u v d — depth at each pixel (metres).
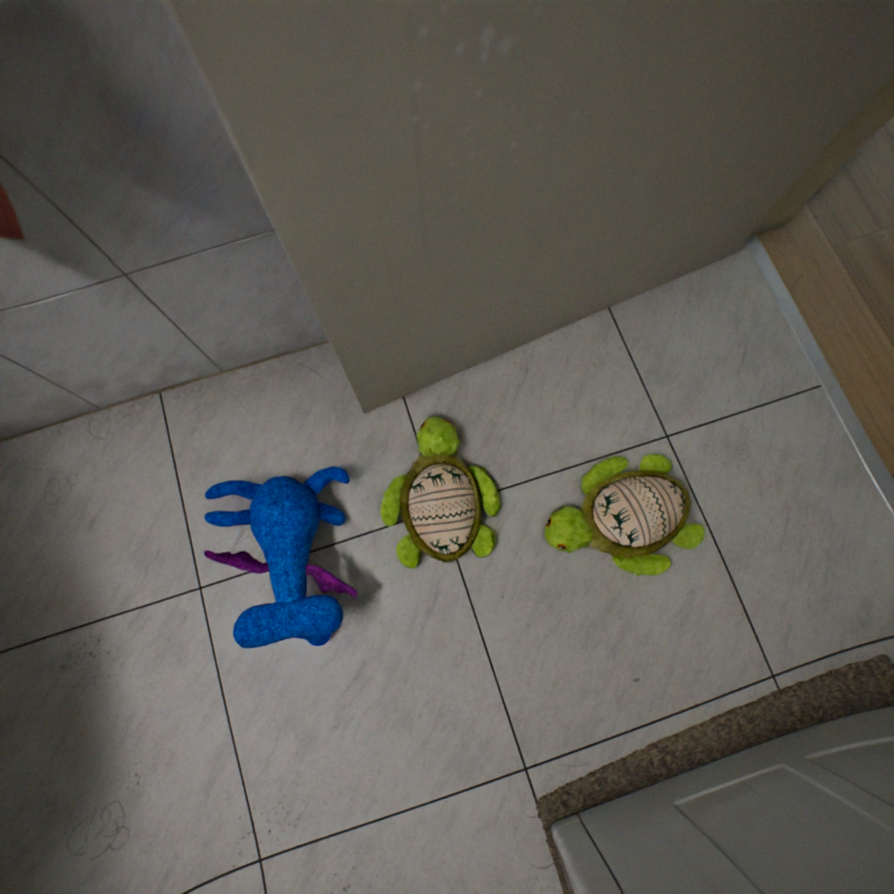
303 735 0.879
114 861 0.840
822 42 0.610
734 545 0.942
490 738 0.872
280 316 0.931
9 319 0.733
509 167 0.559
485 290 0.776
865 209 1.108
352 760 0.868
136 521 0.973
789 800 0.694
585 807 0.839
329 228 0.529
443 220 0.593
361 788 0.857
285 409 1.023
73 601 0.939
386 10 0.361
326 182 0.475
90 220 0.624
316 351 1.052
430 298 0.730
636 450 0.989
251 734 0.880
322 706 0.889
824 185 1.126
